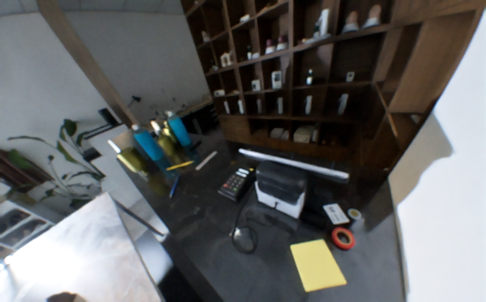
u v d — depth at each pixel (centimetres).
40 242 69.8
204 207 42.9
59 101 170.6
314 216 32.7
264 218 35.3
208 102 317.6
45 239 70.9
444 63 38.1
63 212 196.6
